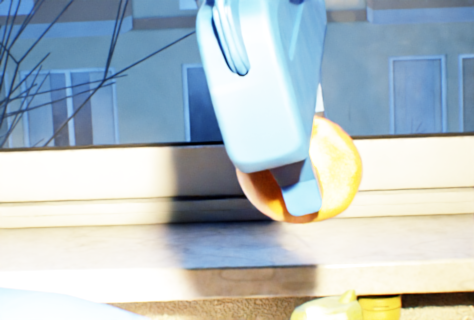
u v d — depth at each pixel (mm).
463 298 1156
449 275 1051
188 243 1146
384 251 1084
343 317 953
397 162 1220
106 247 1144
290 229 1184
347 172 643
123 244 1152
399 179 1223
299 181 615
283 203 641
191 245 1138
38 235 1203
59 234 1204
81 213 1233
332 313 952
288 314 1166
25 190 1243
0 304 295
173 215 1228
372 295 1094
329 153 640
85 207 1231
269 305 1166
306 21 647
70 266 1080
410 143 1217
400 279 1053
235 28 532
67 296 308
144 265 1073
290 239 1144
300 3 654
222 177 1231
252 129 552
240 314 1168
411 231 1153
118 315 298
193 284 1062
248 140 555
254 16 543
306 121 568
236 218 1226
